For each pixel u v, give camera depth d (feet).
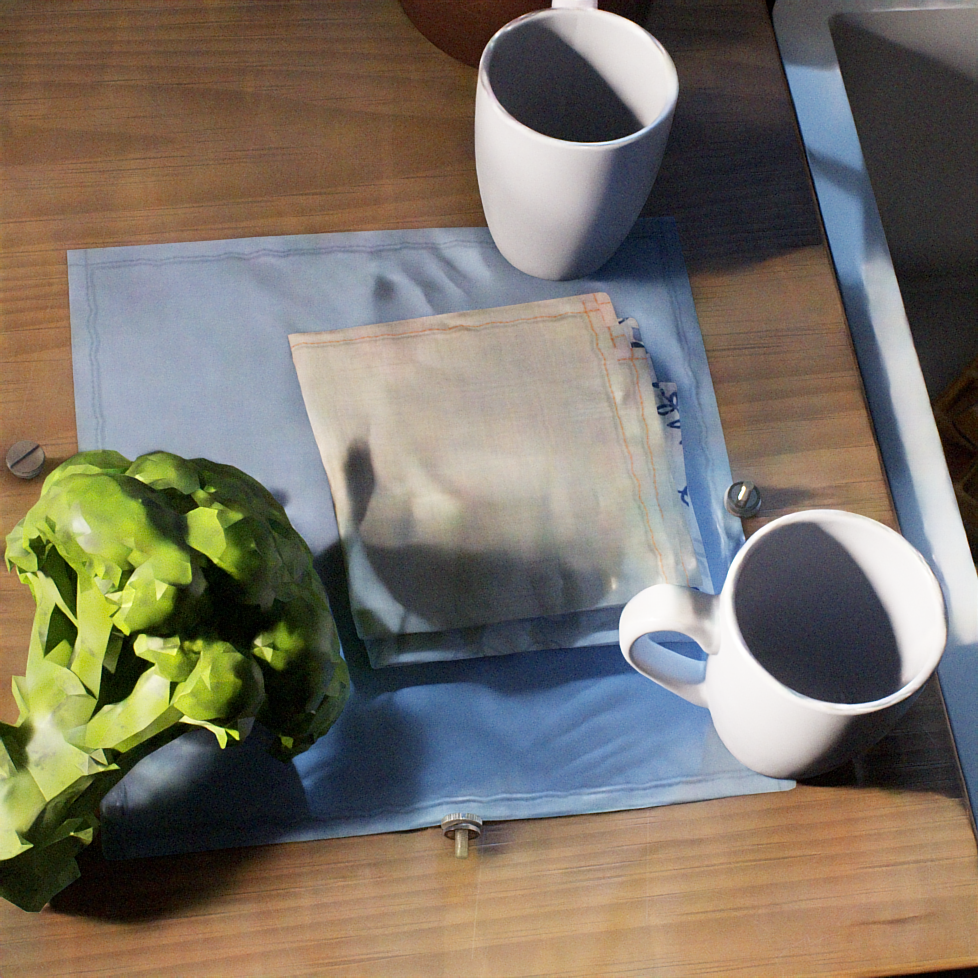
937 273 4.436
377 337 3.257
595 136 3.345
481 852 2.908
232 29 3.530
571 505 3.134
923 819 2.986
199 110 3.447
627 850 2.927
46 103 3.428
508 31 3.153
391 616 3.013
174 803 2.900
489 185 3.189
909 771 3.018
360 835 2.904
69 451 3.139
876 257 3.469
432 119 3.480
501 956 2.843
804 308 3.370
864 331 3.400
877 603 2.907
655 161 3.139
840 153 3.562
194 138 3.421
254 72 3.493
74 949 2.798
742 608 2.935
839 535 2.837
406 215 3.387
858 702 2.995
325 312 3.284
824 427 3.271
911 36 3.786
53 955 2.792
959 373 4.227
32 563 2.724
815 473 3.231
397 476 3.125
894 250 4.344
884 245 3.482
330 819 2.908
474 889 2.883
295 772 2.935
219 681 2.587
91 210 3.340
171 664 2.581
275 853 2.882
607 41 3.212
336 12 3.566
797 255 3.416
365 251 3.343
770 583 2.926
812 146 3.564
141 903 2.834
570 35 3.215
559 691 3.025
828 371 3.319
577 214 3.144
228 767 2.930
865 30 3.756
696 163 3.484
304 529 3.110
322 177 3.407
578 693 3.026
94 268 3.287
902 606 2.858
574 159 3.048
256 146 3.424
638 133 3.053
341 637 3.035
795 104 3.602
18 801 2.671
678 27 3.615
